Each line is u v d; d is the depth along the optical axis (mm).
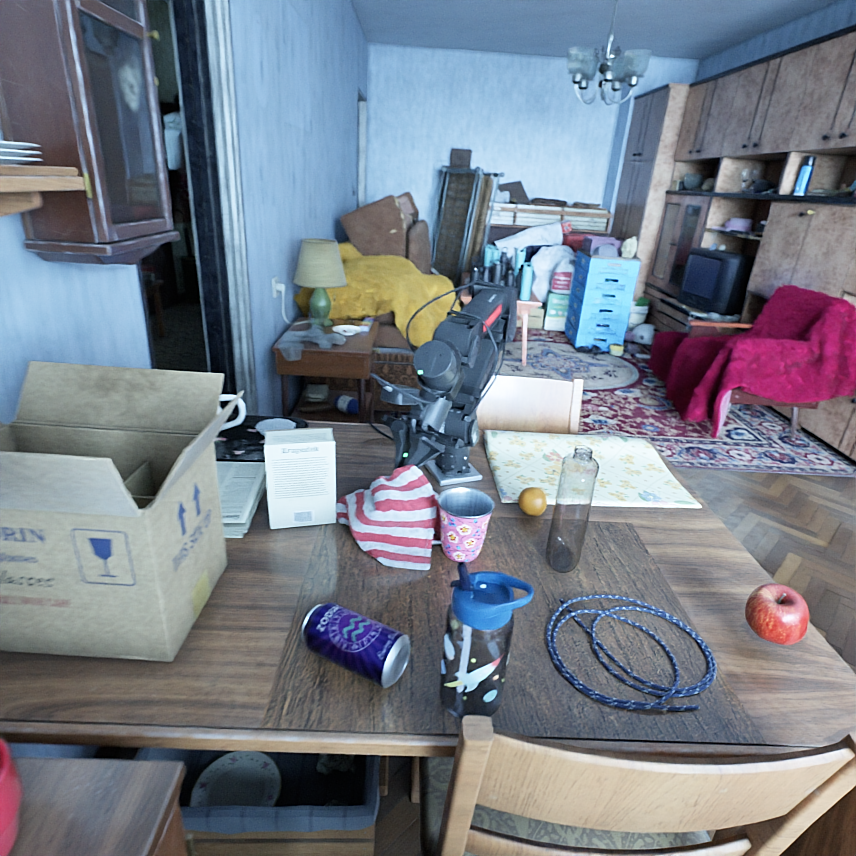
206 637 673
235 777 1234
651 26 4713
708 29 4688
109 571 585
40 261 964
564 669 658
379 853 1140
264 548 839
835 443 3090
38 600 603
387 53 5988
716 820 537
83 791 471
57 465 492
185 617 666
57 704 579
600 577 825
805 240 3415
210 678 620
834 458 3070
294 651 661
